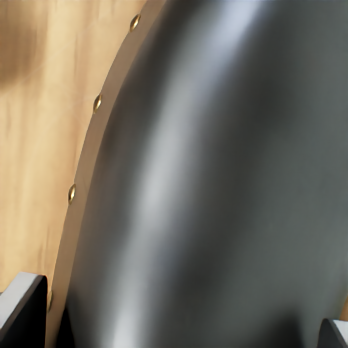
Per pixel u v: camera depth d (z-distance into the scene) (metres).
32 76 0.157
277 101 0.121
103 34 0.160
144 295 0.109
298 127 0.124
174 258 0.112
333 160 0.129
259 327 0.117
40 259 0.173
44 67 0.157
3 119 0.158
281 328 0.121
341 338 0.112
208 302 0.112
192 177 0.116
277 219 0.122
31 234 0.170
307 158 0.125
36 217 0.169
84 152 0.149
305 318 0.126
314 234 0.127
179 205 0.115
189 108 0.118
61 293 0.128
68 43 0.158
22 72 0.156
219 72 0.119
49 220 0.170
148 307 0.108
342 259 0.135
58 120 0.163
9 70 0.155
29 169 0.164
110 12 0.159
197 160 0.116
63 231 0.149
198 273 0.112
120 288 0.111
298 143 0.124
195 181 0.116
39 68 0.157
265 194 0.120
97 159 0.130
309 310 0.127
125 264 0.112
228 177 0.117
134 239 0.114
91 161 0.135
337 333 0.114
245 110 0.119
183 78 0.120
